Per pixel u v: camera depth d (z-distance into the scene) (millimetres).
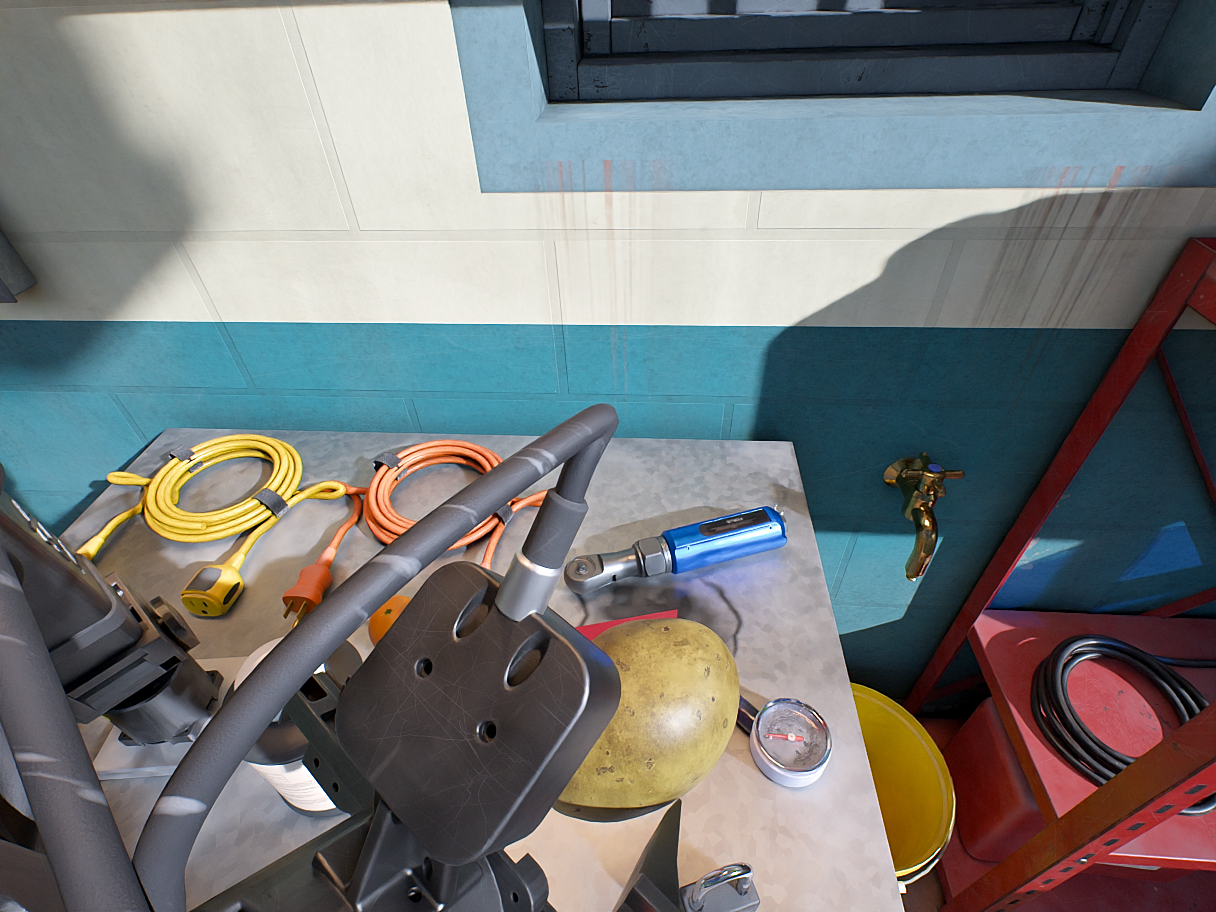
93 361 753
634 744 221
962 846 1005
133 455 861
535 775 113
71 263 664
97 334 725
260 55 518
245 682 78
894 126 522
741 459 701
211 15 501
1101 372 661
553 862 405
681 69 582
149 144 574
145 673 393
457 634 130
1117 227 560
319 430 803
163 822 74
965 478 776
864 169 546
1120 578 882
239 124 556
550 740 114
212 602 541
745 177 558
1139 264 581
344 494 678
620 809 228
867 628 1011
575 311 658
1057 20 562
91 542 609
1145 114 503
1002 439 731
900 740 1001
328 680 217
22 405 812
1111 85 565
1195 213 547
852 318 640
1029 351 650
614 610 551
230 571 562
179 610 568
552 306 656
